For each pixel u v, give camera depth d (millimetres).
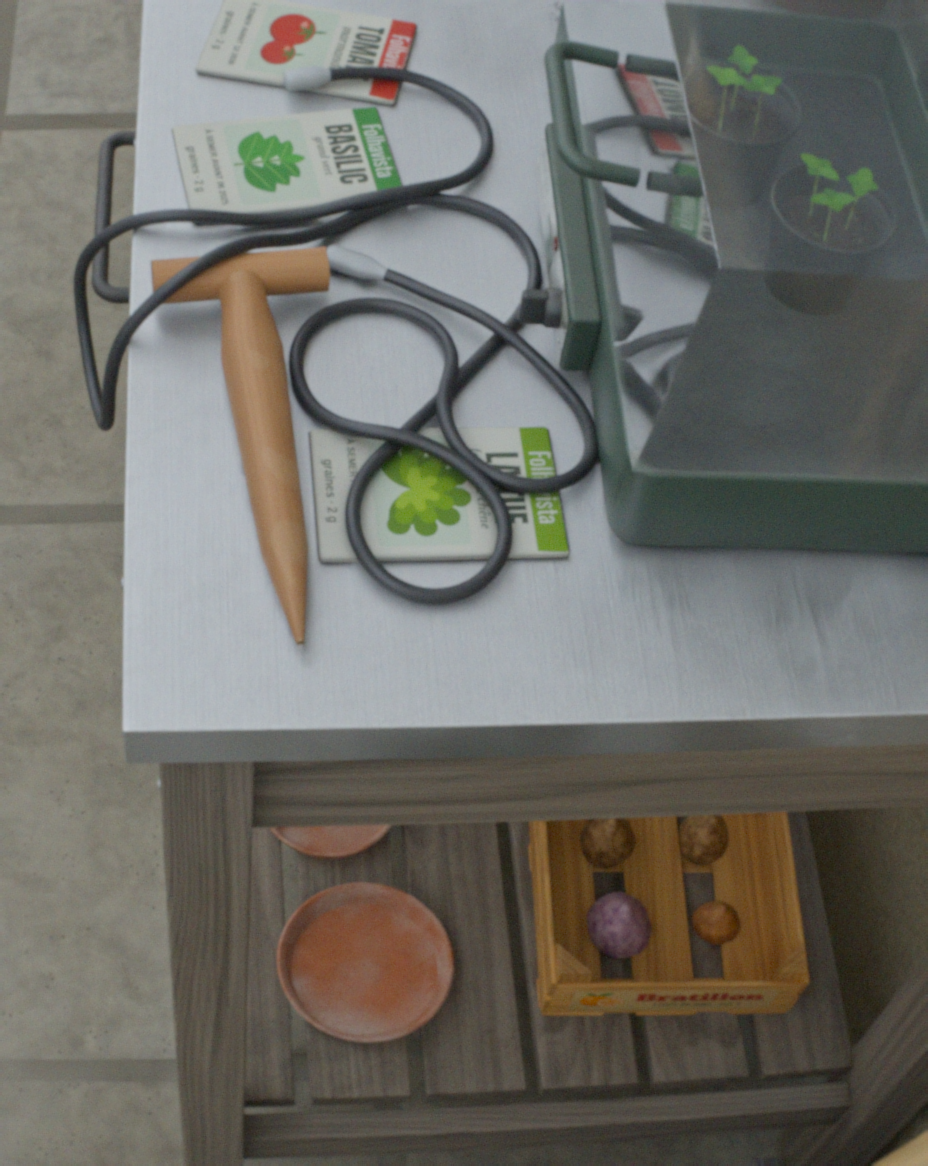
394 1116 1419
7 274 2146
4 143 2274
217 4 1131
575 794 979
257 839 1523
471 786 962
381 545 900
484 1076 1427
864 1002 1613
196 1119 1292
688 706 874
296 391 949
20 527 1944
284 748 857
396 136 1076
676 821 1569
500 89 1111
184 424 936
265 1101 1399
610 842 1505
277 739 850
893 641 908
